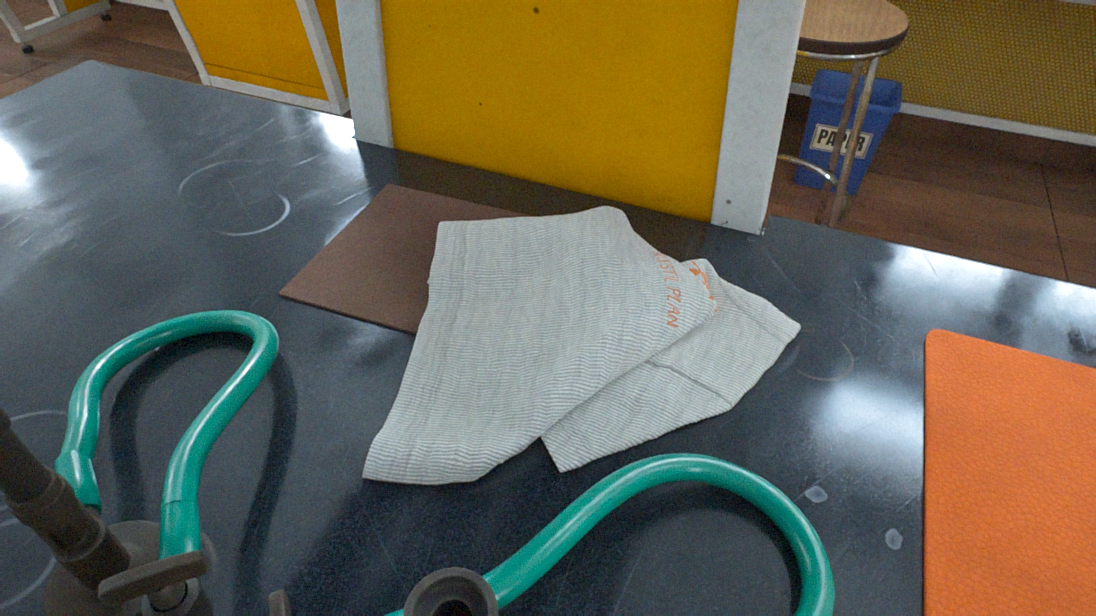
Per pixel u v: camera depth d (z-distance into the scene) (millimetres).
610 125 546
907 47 1942
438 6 538
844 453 392
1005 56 2064
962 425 404
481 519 359
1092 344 460
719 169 525
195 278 500
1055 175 2155
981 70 1906
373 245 528
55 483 273
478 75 564
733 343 448
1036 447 393
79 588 314
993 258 1838
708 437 399
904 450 394
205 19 2230
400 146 648
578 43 512
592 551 346
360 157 629
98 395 381
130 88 729
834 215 1482
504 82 559
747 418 410
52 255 518
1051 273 1794
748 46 459
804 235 547
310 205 571
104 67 768
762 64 463
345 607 324
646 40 491
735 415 412
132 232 541
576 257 459
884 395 425
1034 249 1870
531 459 387
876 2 1392
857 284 503
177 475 308
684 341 447
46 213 558
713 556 345
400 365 439
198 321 448
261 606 324
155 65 2691
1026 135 2175
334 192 586
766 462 387
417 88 597
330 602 326
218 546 346
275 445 392
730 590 332
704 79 492
